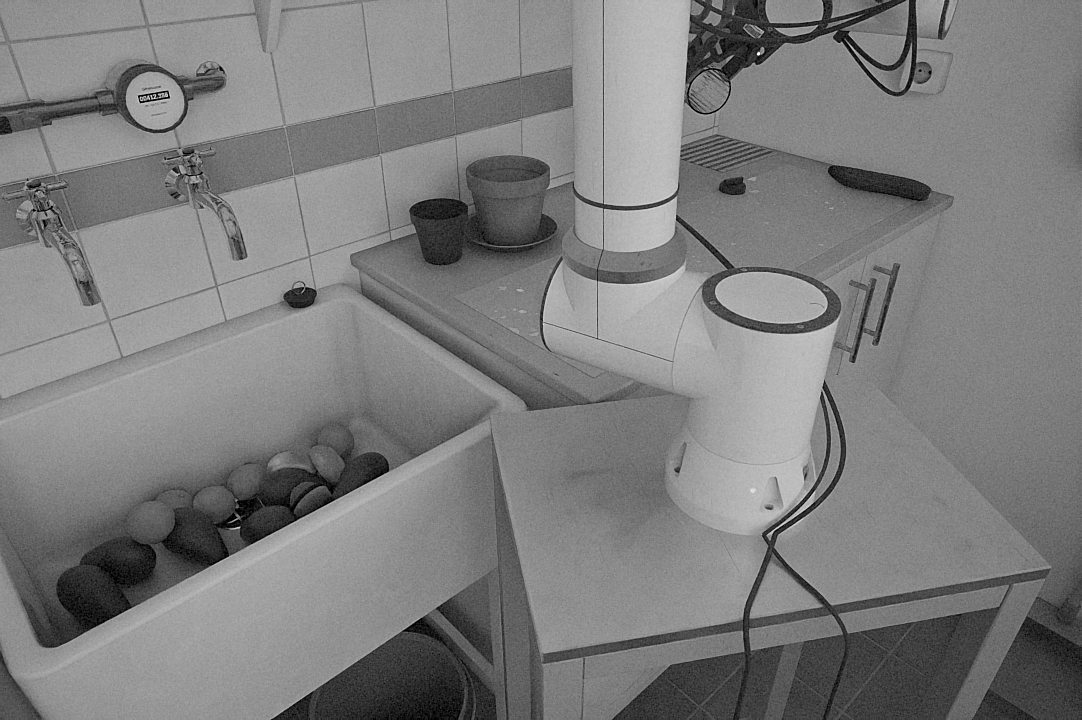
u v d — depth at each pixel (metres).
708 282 0.676
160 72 0.903
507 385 1.082
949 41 1.407
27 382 1.015
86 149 0.952
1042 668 1.627
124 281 1.048
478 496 0.979
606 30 0.557
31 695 0.670
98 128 0.952
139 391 1.068
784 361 0.622
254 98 1.068
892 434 0.833
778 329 0.607
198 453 1.169
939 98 1.456
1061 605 1.655
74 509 1.070
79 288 0.870
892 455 0.803
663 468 0.787
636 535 0.708
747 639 0.613
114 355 1.079
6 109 0.843
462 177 1.375
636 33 0.553
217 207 0.963
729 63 1.101
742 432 0.667
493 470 0.902
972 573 0.668
